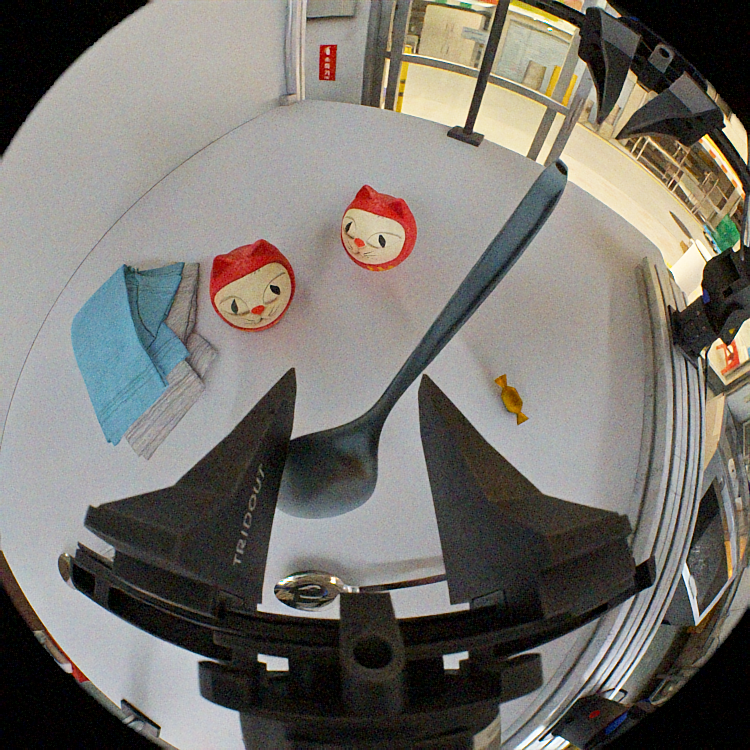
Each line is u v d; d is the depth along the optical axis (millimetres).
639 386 263
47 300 218
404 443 221
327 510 107
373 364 243
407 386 104
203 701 97
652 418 231
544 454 226
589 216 383
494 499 65
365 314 259
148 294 223
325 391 231
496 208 343
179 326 225
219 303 197
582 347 271
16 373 177
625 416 246
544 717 85
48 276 205
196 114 305
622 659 103
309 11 532
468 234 313
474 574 68
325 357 241
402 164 364
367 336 252
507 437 229
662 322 256
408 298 270
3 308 124
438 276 284
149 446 191
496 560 59
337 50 840
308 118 427
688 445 198
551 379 253
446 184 352
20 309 163
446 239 306
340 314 257
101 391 177
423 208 324
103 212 261
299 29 280
